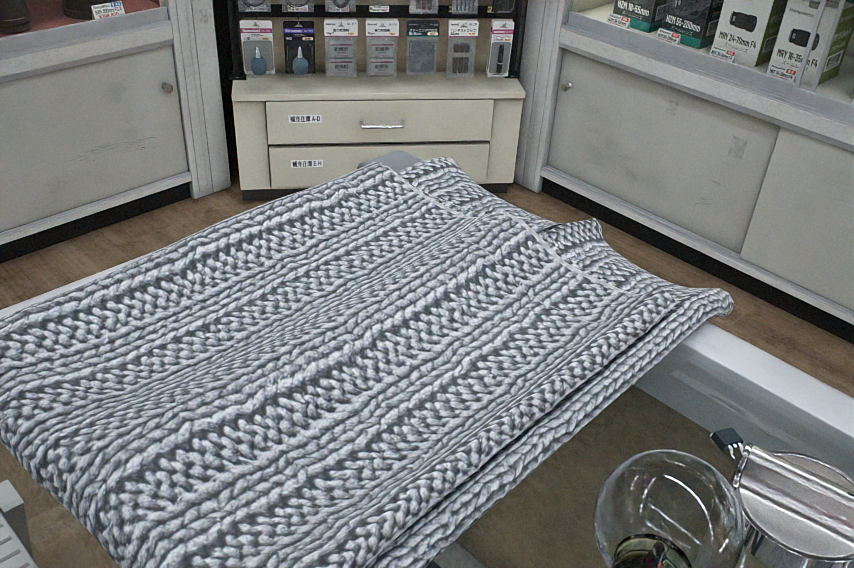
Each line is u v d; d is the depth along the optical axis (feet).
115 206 7.129
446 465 1.019
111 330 1.253
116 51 6.447
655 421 1.567
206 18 6.863
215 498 0.979
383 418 1.146
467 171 7.571
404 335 1.265
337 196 1.599
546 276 1.441
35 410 1.076
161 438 1.007
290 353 1.175
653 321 1.314
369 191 1.639
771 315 6.595
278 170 7.284
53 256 6.745
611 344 1.247
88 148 6.679
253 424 1.079
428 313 1.306
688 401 1.395
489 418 1.128
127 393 1.133
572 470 1.801
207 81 7.139
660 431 1.567
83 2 6.505
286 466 1.054
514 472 1.059
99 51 6.350
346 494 1.026
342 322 1.242
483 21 7.281
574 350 1.262
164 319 1.295
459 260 1.396
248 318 1.312
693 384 1.373
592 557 1.867
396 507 0.956
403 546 0.957
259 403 1.103
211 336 1.270
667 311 1.338
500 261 1.425
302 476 1.047
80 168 6.708
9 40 5.885
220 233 1.427
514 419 1.100
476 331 1.311
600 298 1.401
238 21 6.983
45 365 1.159
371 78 7.275
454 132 7.323
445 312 1.320
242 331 1.284
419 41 6.923
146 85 6.789
